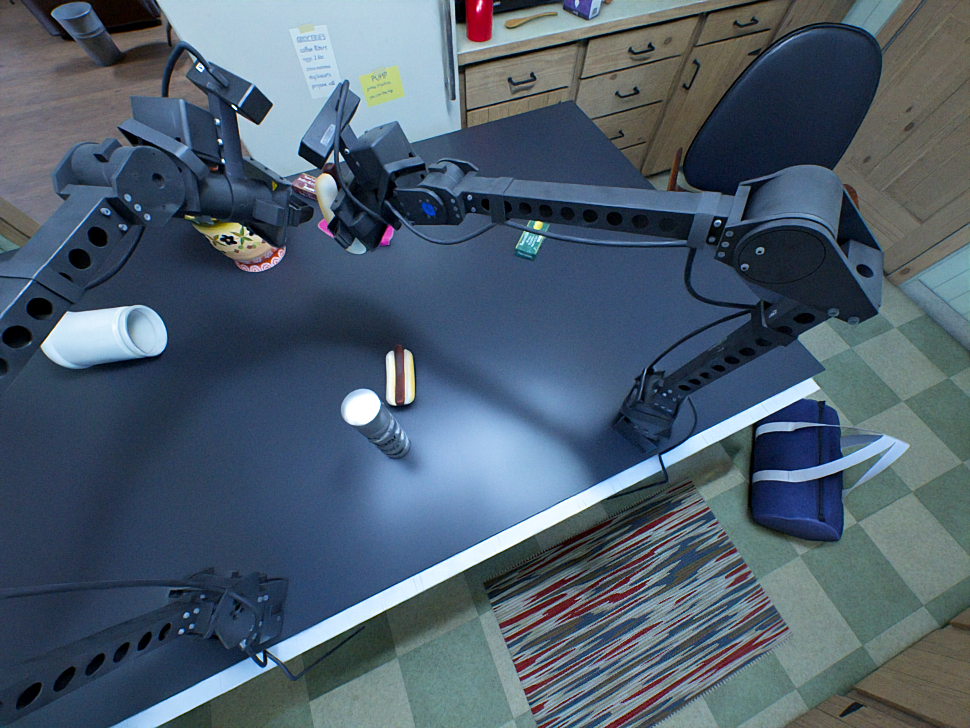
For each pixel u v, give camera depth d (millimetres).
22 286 281
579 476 757
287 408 818
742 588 1333
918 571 1365
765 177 333
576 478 755
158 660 621
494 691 1206
